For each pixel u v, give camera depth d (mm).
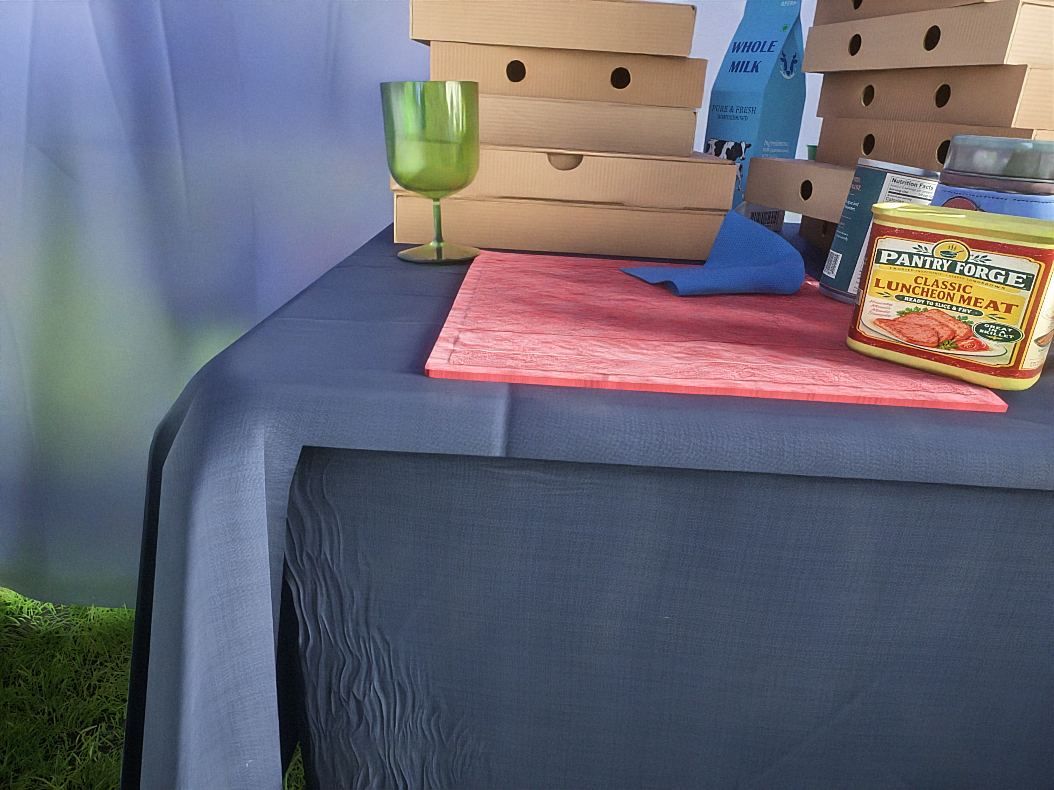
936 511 359
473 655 407
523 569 384
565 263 641
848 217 549
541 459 356
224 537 332
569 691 411
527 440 342
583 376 375
